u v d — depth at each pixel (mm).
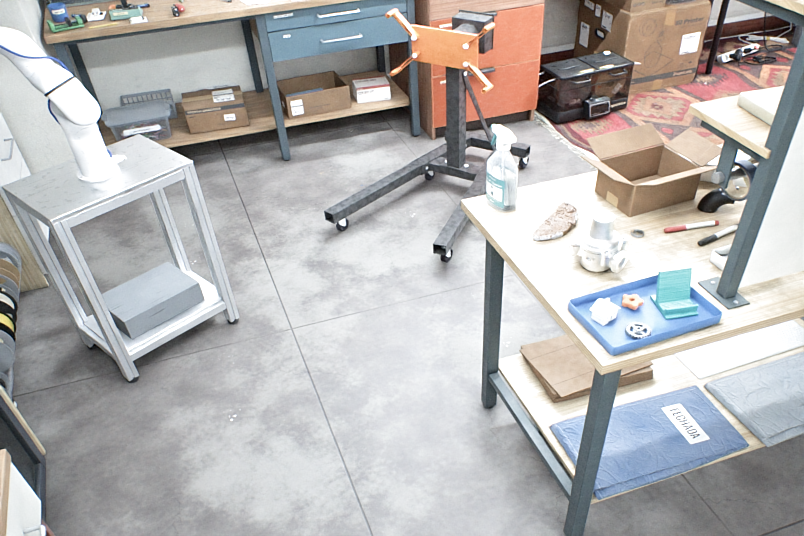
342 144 4049
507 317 2846
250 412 2504
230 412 2507
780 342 2380
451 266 3121
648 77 4378
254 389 2589
